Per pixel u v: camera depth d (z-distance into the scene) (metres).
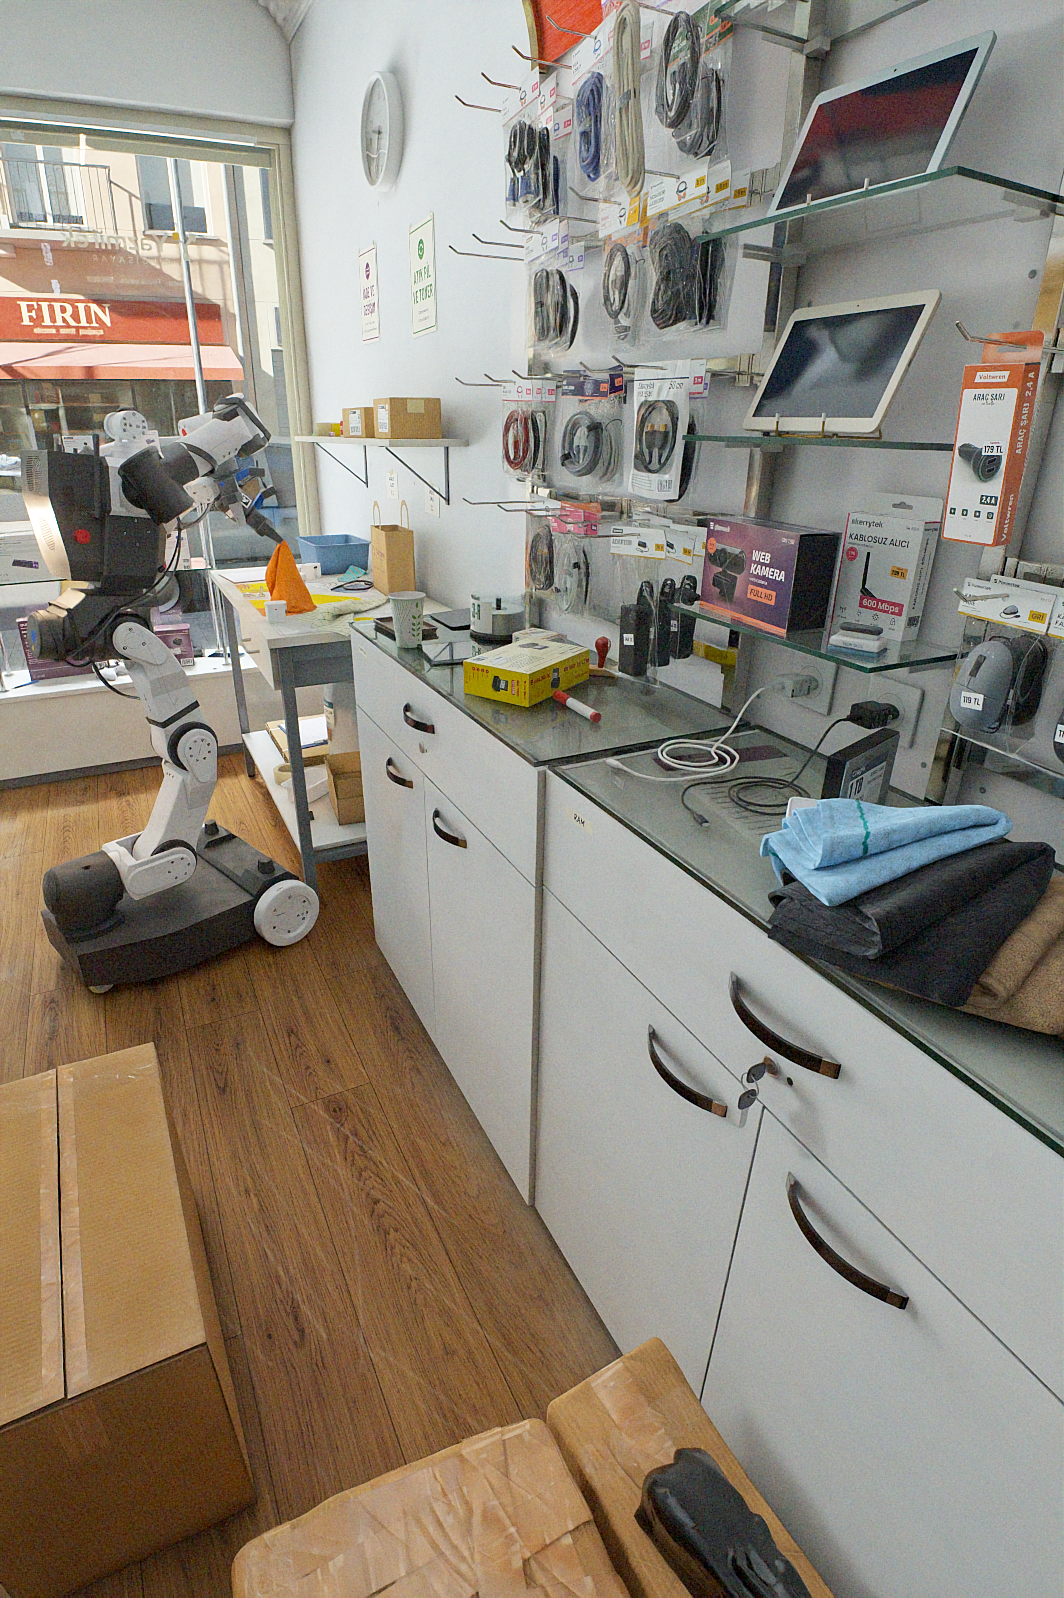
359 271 2.756
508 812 1.271
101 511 1.818
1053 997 0.616
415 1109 1.818
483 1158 1.696
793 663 1.238
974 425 0.745
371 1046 2.003
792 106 1.010
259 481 6.698
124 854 2.191
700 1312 1.029
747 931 0.803
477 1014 1.607
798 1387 0.859
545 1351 1.330
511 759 1.223
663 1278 1.108
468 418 2.187
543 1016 1.327
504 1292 1.425
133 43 2.814
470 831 1.445
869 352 0.928
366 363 2.869
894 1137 0.671
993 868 0.677
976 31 0.813
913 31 0.874
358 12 2.354
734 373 1.187
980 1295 0.614
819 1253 0.742
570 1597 0.738
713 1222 0.961
